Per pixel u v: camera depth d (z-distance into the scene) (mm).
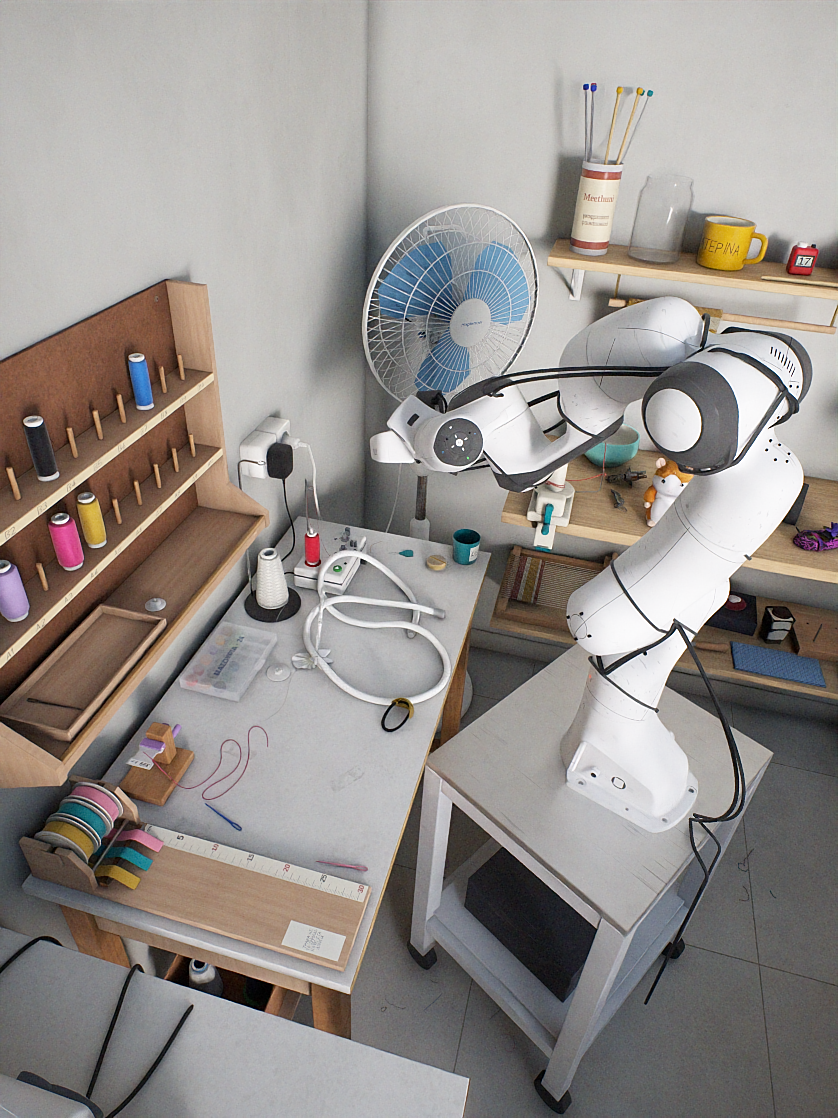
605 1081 1432
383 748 1131
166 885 926
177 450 1112
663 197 1576
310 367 1588
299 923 895
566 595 2008
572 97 1519
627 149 1473
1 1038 791
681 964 1620
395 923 1662
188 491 1167
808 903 1750
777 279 1460
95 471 842
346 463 1967
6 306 752
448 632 1353
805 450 1795
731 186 1534
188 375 1047
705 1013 1541
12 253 746
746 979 1601
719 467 786
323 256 1541
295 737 1140
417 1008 1521
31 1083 576
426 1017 1508
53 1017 810
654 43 1436
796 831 1908
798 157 1477
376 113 1628
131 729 1150
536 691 1347
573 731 1196
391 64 1569
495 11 1473
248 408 1334
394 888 1729
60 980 841
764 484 792
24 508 755
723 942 1664
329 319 1644
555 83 1513
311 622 1357
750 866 1820
